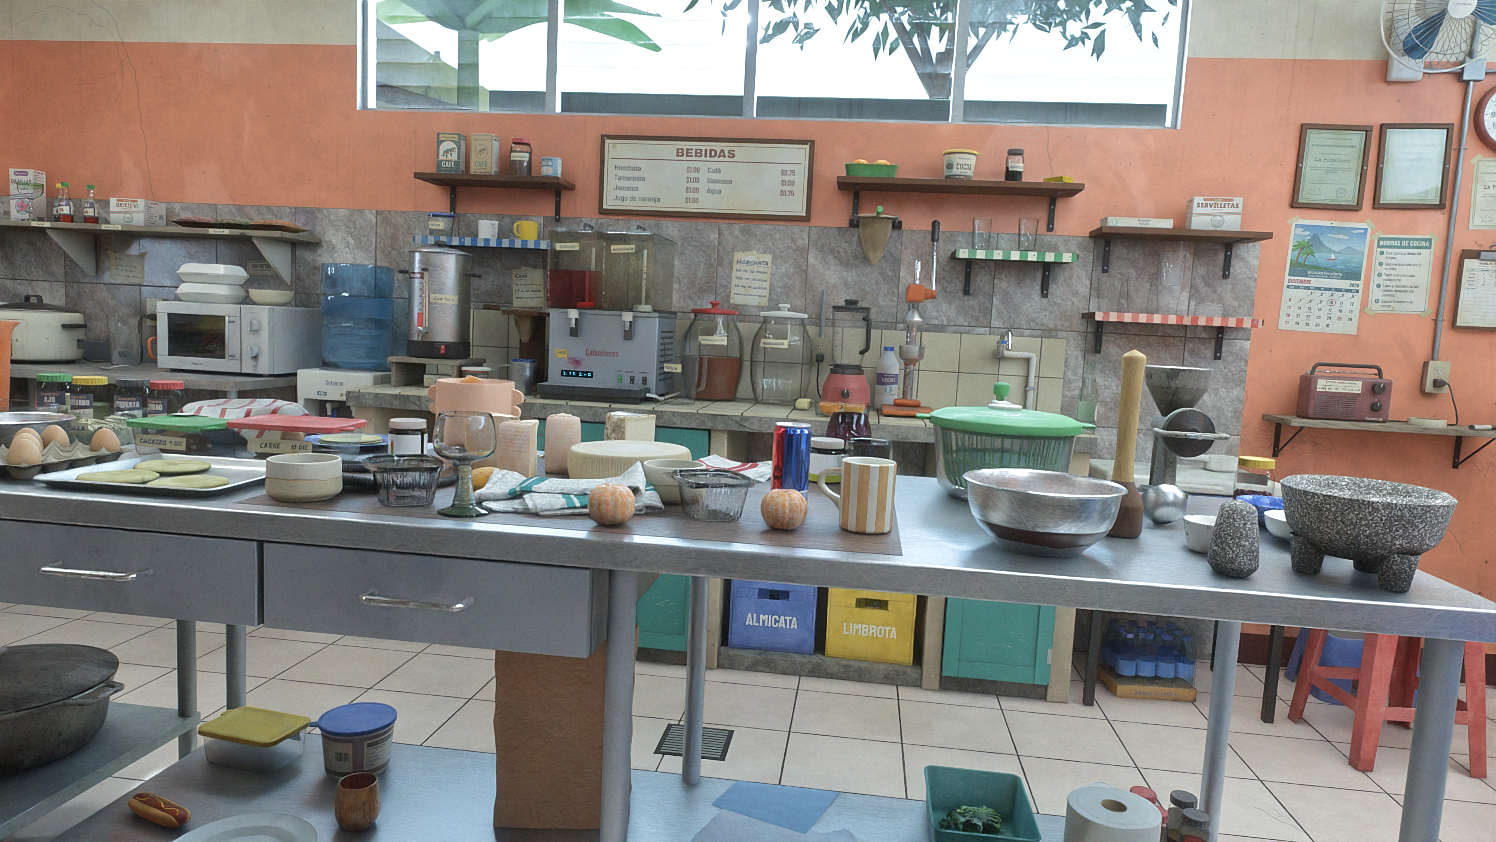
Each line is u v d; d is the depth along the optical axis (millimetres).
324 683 2956
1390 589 1176
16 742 1809
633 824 1813
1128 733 2885
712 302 3531
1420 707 1175
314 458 1449
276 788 1880
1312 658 2978
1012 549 1279
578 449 1626
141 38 3896
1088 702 3083
